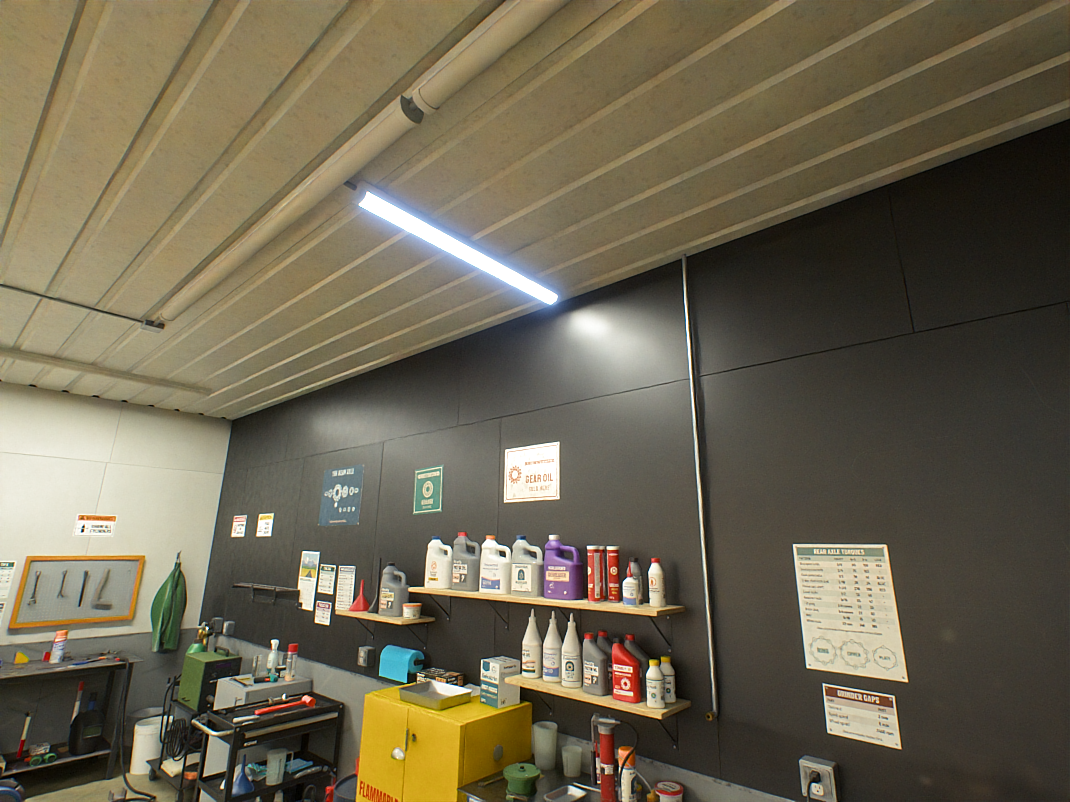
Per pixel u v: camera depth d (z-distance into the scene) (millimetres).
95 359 4152
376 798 2542
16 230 2466
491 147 1896
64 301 3126
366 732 2692
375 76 1615
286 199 2163
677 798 1996
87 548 4980
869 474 1900
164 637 5215
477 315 3276
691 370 2407
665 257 2600
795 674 1921
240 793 3121
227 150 1949
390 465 3858
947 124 1772
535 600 2451
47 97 1707
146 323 3379
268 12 1424
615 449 2623
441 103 1634
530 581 2582
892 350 1933
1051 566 1554
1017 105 1693
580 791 2133
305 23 1453
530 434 3018
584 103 1704
